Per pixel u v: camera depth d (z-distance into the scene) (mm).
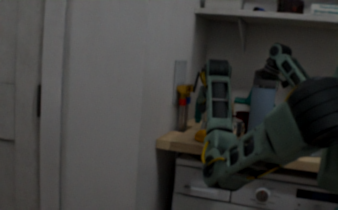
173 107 1396
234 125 1290
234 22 1760
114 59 1097
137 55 1072
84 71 1133
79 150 1170
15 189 1289
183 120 1554
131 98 1093
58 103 1156
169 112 1355
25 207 1275
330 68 1646
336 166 659
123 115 1108
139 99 1086
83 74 1135
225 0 1546
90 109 1141
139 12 1056
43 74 1162
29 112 1219
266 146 660
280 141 625
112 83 1107
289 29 1684
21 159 1254
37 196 1251
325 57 1648
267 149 658
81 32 1122
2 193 1313
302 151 609
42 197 1220
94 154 1154
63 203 1216
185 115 1464
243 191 1215
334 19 1346
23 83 1214
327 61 1647
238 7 1538
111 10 1082
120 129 1116
